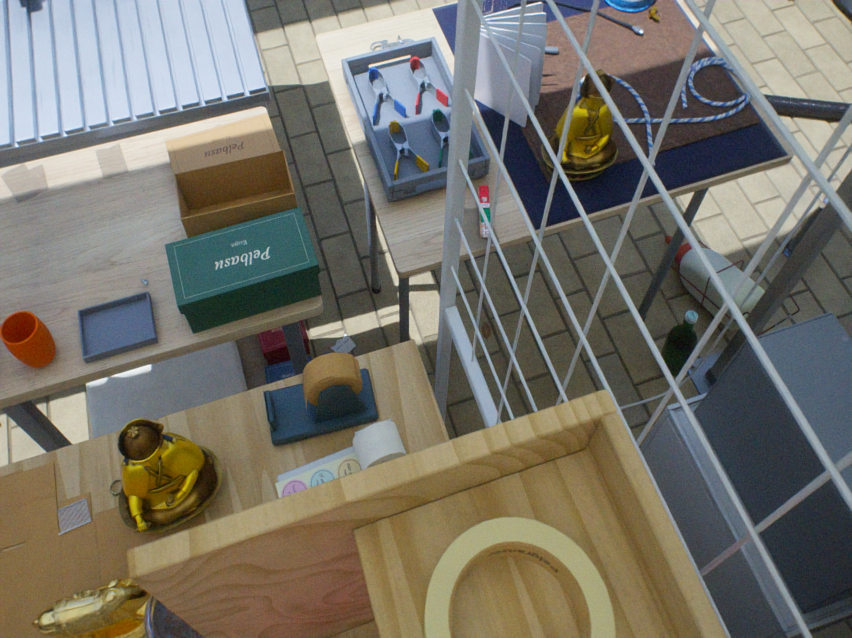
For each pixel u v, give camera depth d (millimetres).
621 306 2074
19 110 1398
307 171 2316
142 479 923
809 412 973
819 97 2458
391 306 2076
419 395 1111
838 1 2647
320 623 616
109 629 945
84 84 1431
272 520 405
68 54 1471
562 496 458
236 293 1113
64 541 1006
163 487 951
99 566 990
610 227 2207
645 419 1909
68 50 1477
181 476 959
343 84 1501
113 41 1489
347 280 2119
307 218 2227
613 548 443
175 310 1184
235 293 1112
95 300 1193
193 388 1736
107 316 1175
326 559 480
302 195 2269
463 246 1307
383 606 427
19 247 1244
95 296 1197
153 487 947
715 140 1422
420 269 1290
